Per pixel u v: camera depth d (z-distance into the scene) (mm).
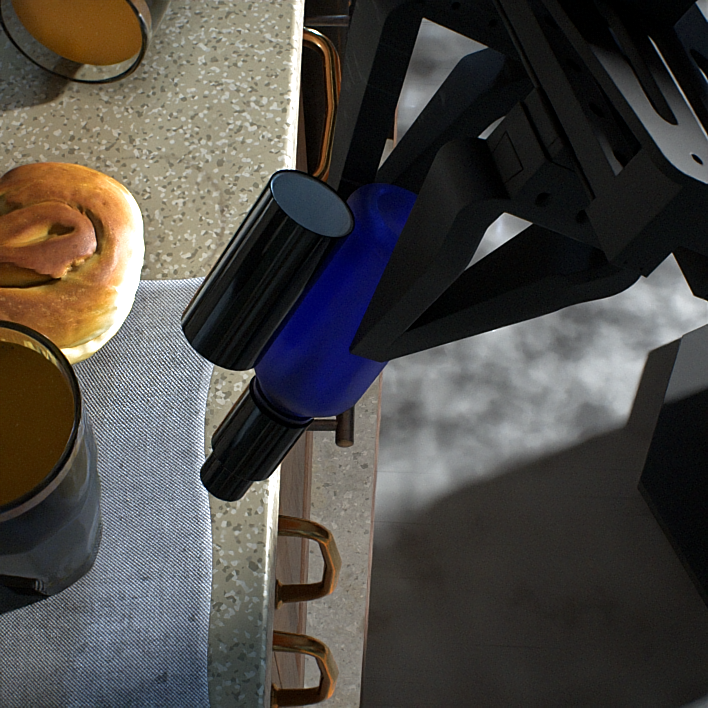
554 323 785
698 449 740
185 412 685
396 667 700
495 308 361
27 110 769
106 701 622
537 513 736
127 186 745
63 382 570
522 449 752
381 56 369
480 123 392
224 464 425
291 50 784
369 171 393
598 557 724
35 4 749
